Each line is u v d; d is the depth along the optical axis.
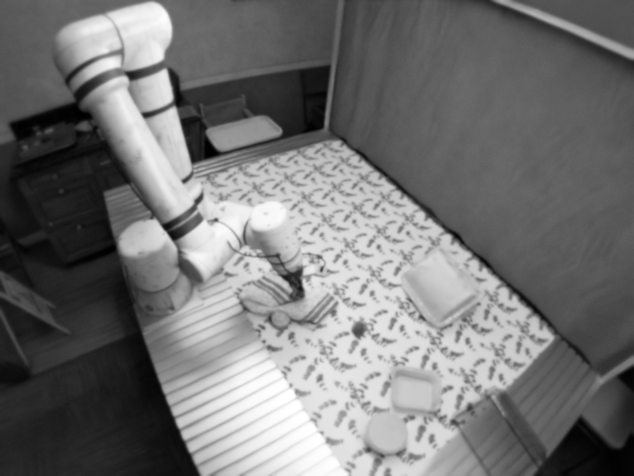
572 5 1.313
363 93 1.705
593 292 1.044
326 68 2.913
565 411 0.991
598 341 1.083
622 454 1.650
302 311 1.115
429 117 1.427
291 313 1.108
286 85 2.817
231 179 1.648
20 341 1.791
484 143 1.233
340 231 1.475
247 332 1.124
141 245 0.939
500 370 1.091
